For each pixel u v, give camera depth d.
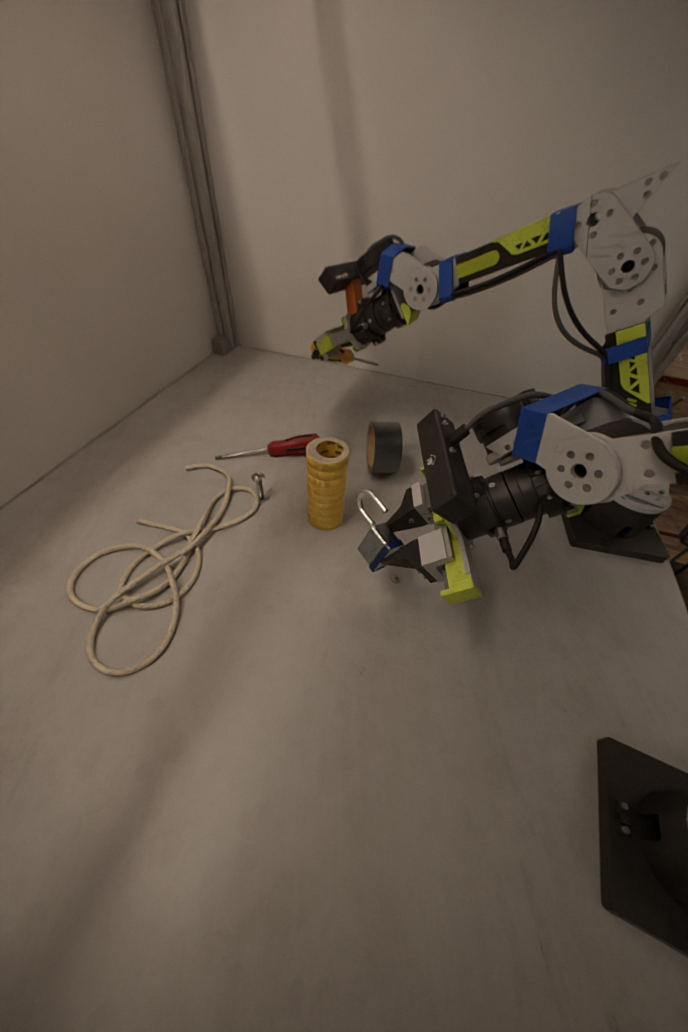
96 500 0.592
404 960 0.278
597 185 0.586
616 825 0.326
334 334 0.599
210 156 0.730
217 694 0.401
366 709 0.396
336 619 0.467
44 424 0.602
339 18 0.552
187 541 0.543
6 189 0.472
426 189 0.658
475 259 0.456
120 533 0.548
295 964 0.274
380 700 0.403
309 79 0.608
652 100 0.512
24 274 0.517
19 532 0.542
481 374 0.859
